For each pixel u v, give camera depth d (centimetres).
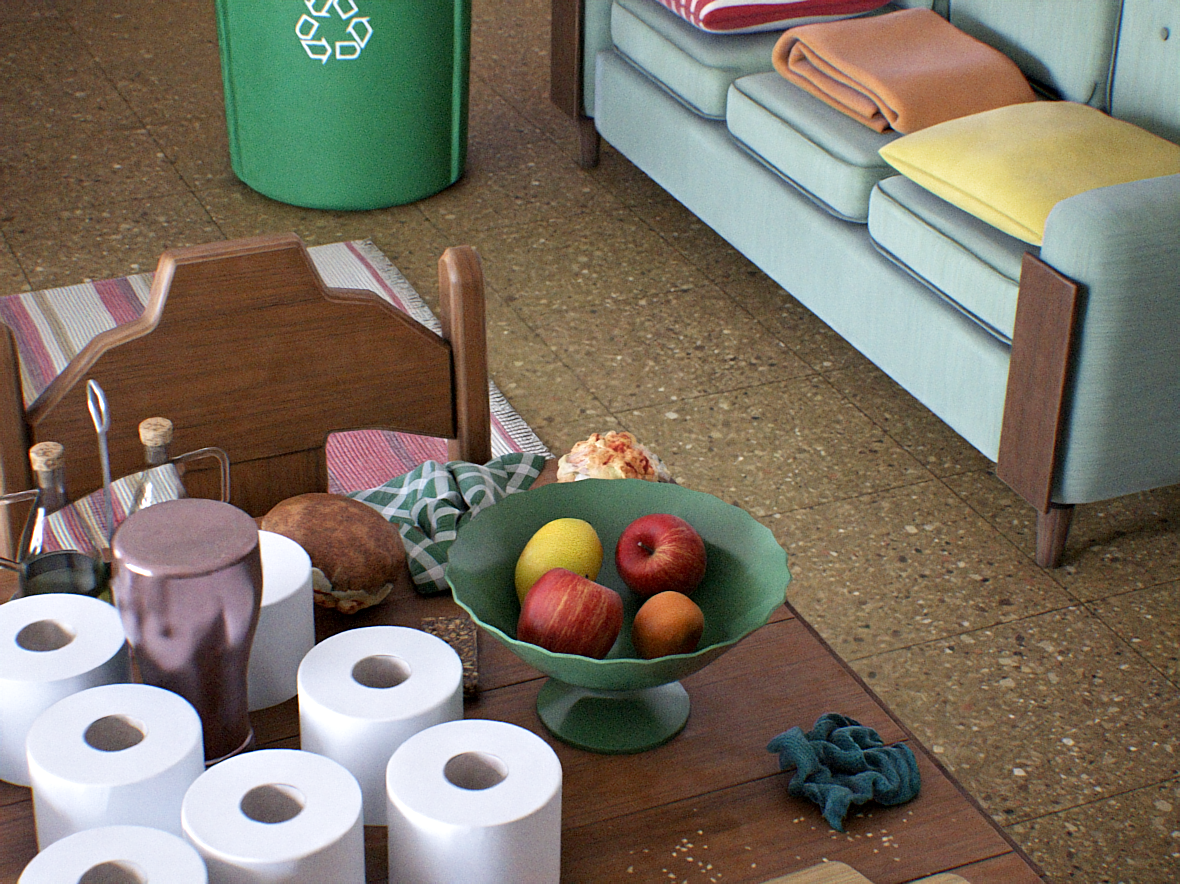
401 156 453.4
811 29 399.3
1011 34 403.2
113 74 525.1
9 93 513.0
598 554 178.3
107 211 455.2
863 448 374.6
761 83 405.9
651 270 434.9
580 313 417.7
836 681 185.2
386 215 456.0
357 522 189.3
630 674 166.0
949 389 354.4
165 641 163.7
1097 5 380.9
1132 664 320.7
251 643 168.8
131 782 156.2
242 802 154.9
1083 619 330.6
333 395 207.2
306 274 201.7
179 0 573.5
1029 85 403.6
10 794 170.3
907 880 163.5
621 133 453.3
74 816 157.4
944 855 166.0
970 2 413.4
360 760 164.8
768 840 167.1
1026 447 331.5
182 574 160.9
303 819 152.8
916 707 310.6
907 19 404.0
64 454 198.6
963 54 394.7
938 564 343.2
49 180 468.8
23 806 169.1
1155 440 330.9
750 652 188.6
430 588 194.6
